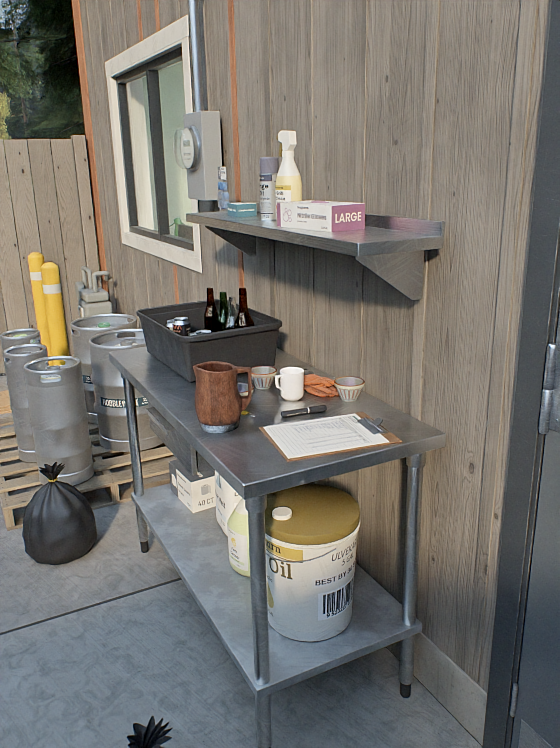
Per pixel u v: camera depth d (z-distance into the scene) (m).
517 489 1.594
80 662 2.240
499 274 1.546
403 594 1.953
